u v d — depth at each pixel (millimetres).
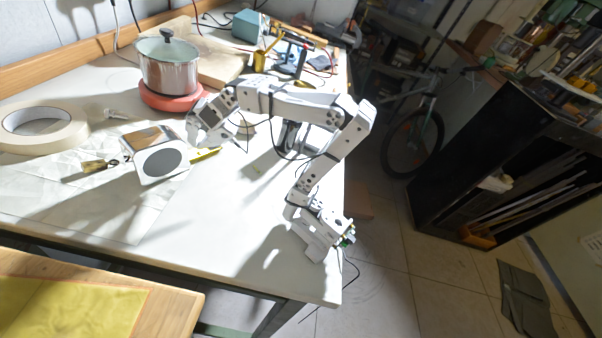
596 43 1099
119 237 329
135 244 329
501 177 1472
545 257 1941
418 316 1326
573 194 1388
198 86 566
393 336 1212
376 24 1881
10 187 329
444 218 1734
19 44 437
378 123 2783
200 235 366
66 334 237
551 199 1521
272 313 595
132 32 658
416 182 1939
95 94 497
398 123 1834
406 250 1620
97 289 268
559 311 1675
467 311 1445
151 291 282
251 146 537
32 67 448
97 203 350
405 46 2248
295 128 502
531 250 2048
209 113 303
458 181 1500
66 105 423
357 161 2142
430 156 2156
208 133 353
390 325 1245
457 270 1640
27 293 248
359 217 1679
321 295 361
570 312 1701
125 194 372
